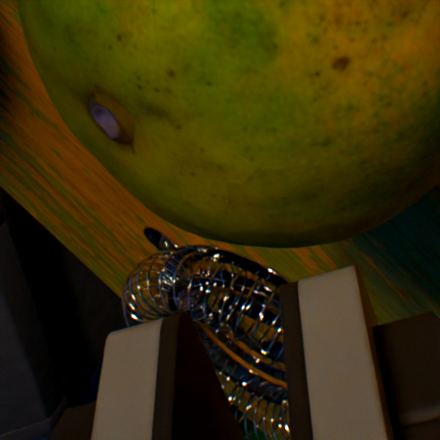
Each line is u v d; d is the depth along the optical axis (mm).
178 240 371
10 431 984
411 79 142
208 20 138
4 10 333
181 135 148
